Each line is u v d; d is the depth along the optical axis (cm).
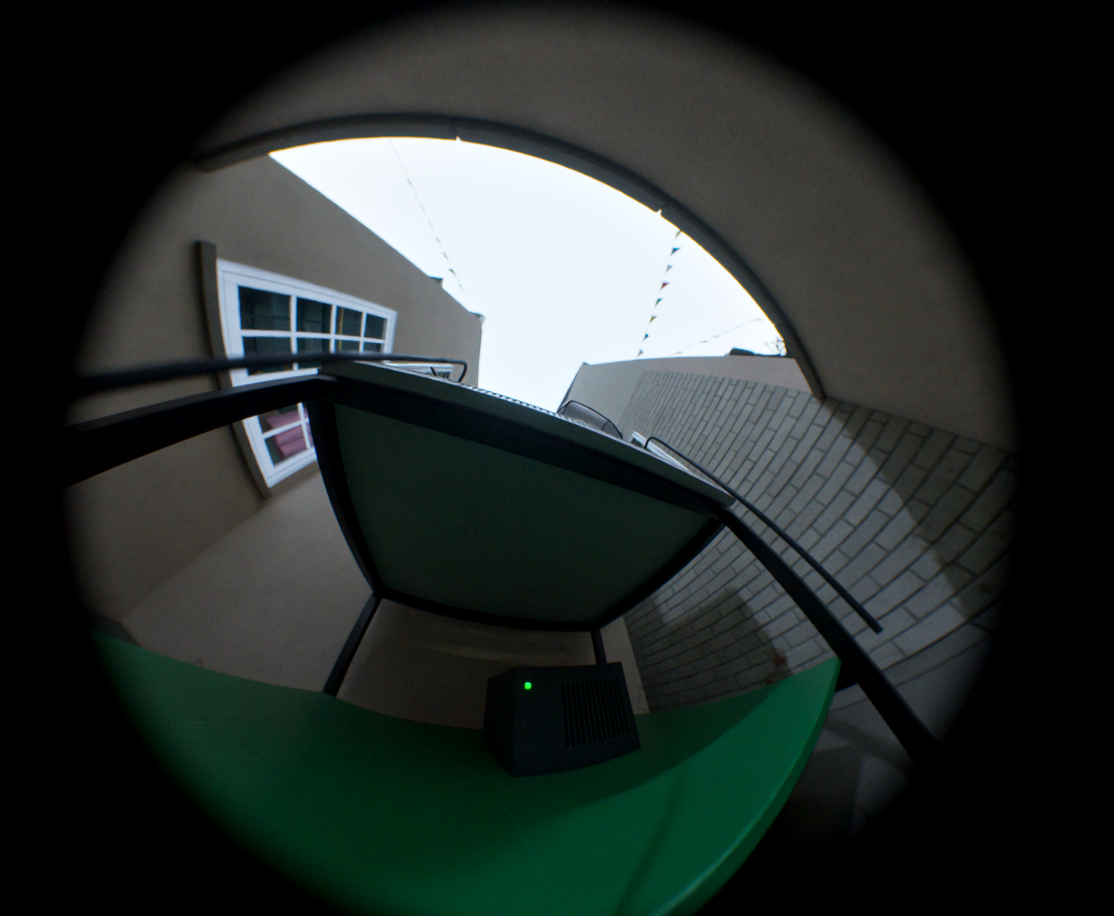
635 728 19.2
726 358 107.2
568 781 10.5
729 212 17.0
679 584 111.1
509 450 32.3
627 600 73.4
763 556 32.1
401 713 39.4
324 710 16.3
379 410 26.9
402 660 55.6
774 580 57.7
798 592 22.0
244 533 50.2
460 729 34.5
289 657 32.5
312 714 12.5
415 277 132.5
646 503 45.4
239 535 47.6
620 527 49.4
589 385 442.4
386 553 53.7
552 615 80.1
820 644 29.2
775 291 28.0
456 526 46.9
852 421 34.9
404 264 110.5
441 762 13.1
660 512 47.5
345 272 68.7
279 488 78.4
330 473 32.5
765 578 62.0
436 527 47.1
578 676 26.4
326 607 55.3
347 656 39.7
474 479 39.8
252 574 42.3
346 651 40.7
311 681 31.6
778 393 70.4
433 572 58.8
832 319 20.3
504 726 20.1
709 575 93.0
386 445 34.5
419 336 191.7
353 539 44.4
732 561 82.5
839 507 38.3
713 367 119.5
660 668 93.9
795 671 32.3
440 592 66.9
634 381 243.3
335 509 38.1
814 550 44.6
